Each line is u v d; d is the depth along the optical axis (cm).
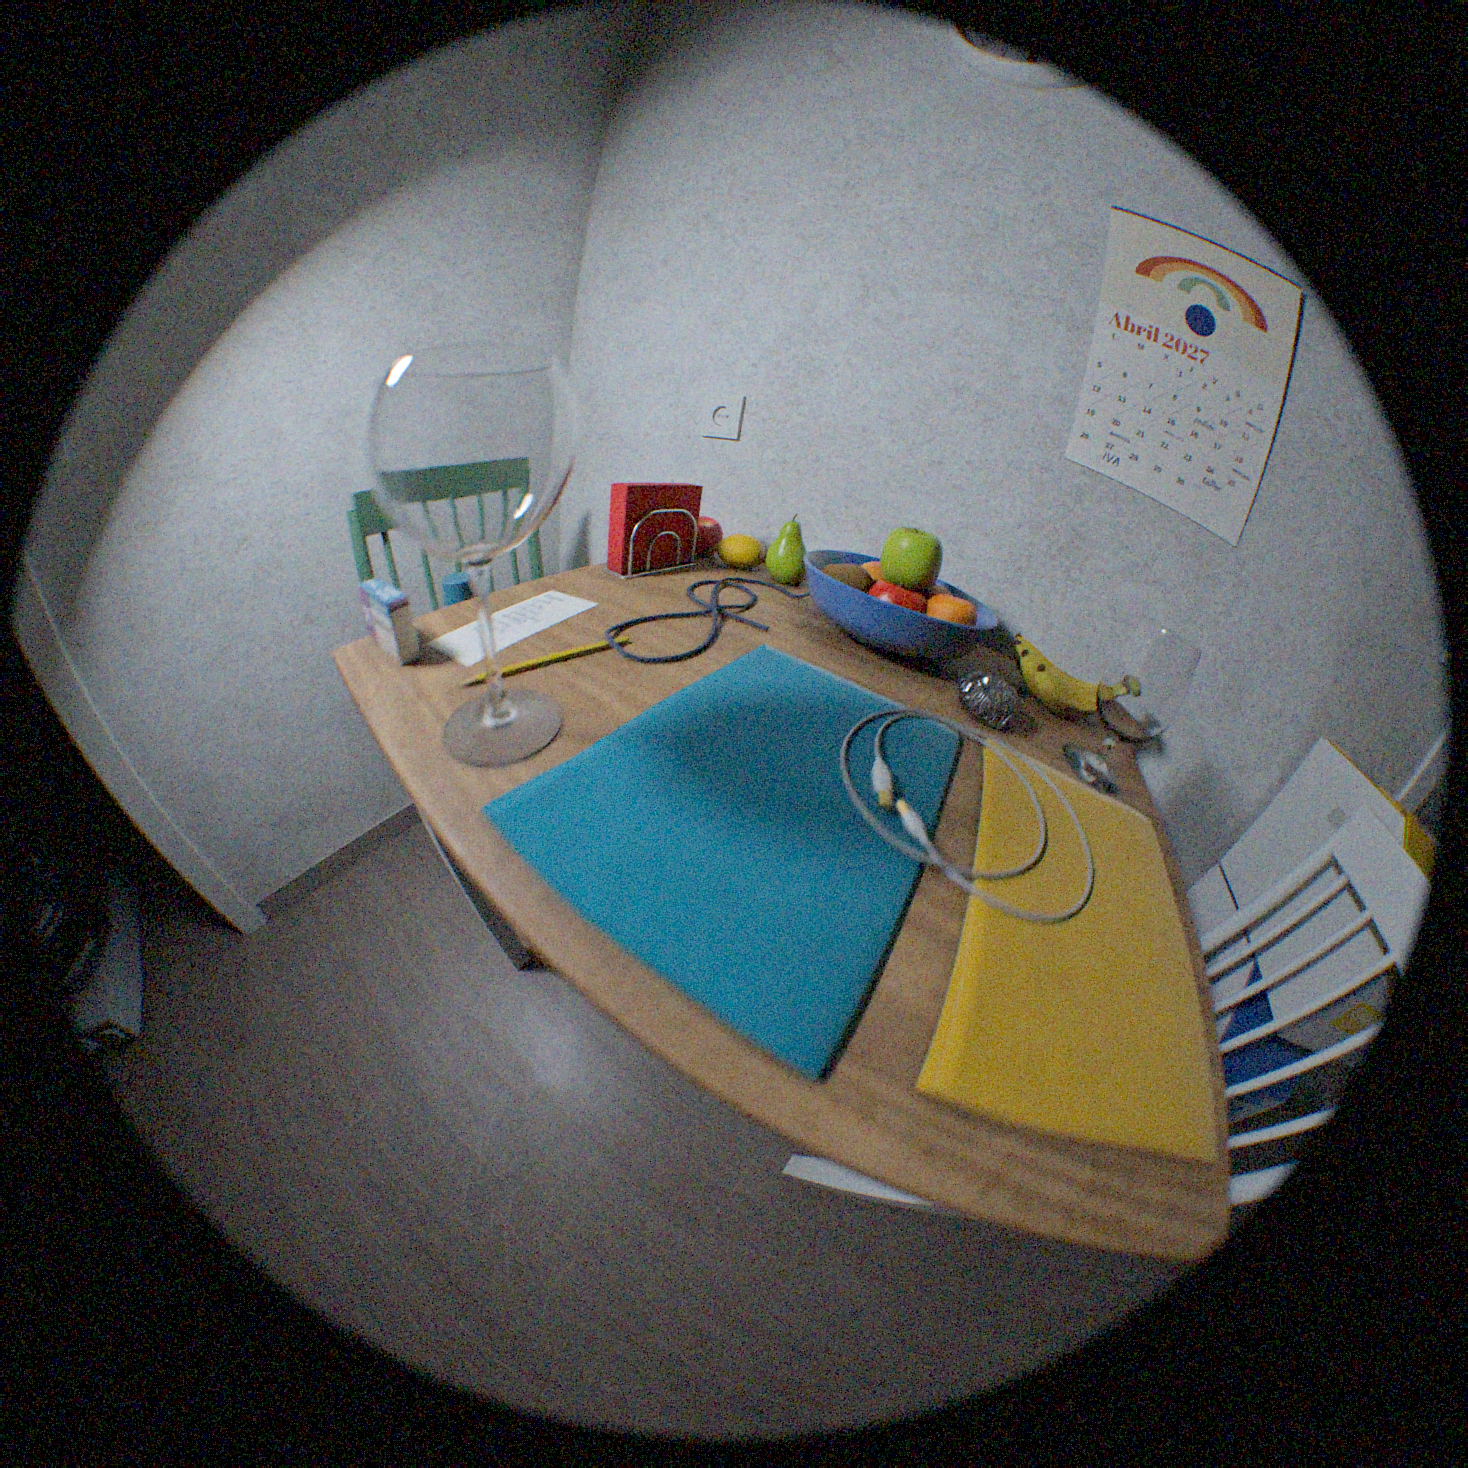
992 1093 10.5
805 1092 11.6
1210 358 18.8
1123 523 38.2
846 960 16.1
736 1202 41.4
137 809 27.7
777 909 18.0
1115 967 15.0
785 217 39.5
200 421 22.4
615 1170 43.8
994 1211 6.7
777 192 36.9
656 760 25.1
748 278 49.0
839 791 25.4
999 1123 9.8
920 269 35.9
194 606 33.6
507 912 16.1
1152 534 36.0
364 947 64.2
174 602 29.9
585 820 20.5
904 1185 8.3
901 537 41.3
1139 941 16.2
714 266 50.0
